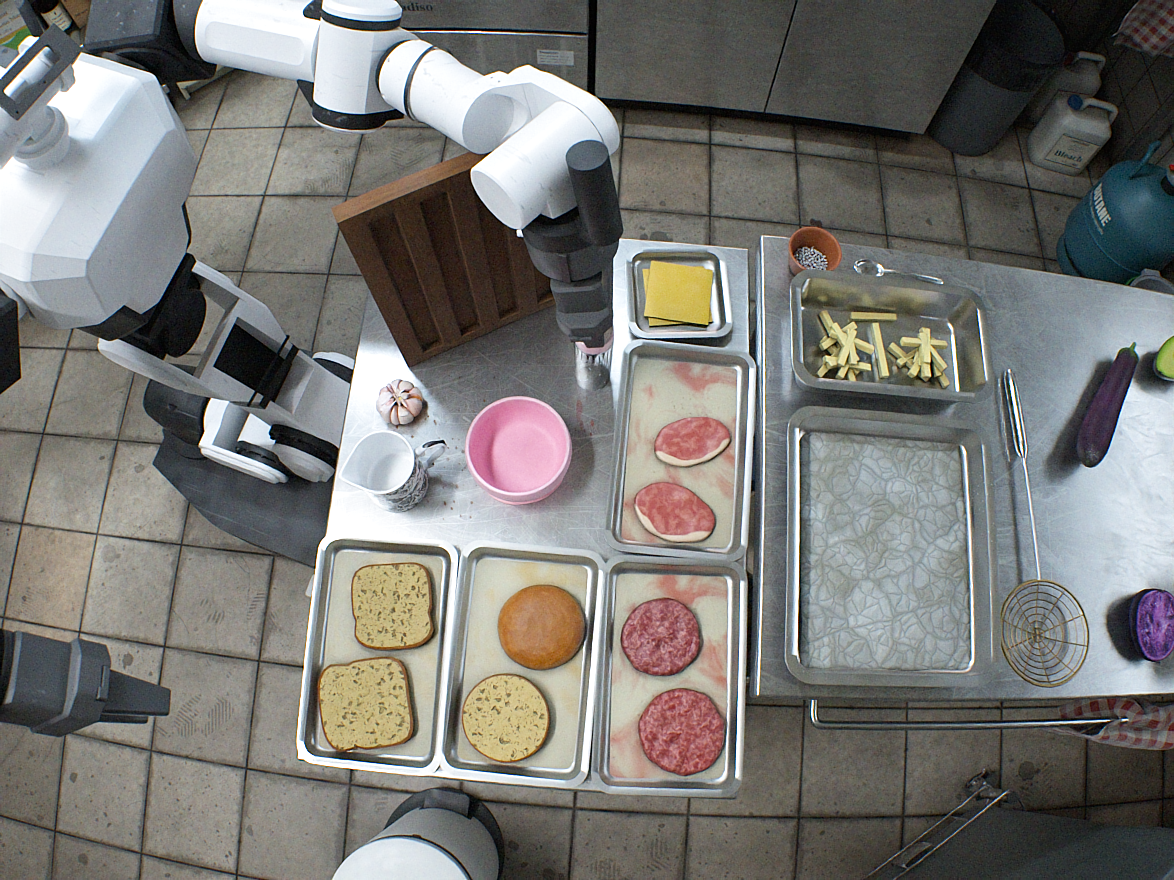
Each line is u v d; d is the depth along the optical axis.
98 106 0.674
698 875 1.604
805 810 1.647
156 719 1.682
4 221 0.629
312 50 0.719
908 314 1.004
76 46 0.572
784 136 2.187
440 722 0.871
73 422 1.901
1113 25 2.123
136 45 0.709
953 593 0.898
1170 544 0.920
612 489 0.956
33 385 1.933
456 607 0.911
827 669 0.869
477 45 1.925
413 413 0.985
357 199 0.707
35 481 1.851
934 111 1.970
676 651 0.902
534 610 0.902
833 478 0.938
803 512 0.926
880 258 1.039
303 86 0.759
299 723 0.867
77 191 0.659
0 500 1.833
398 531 0.959
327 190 2.114
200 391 1.083
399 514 0.966
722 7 1.727
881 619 0.887
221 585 1.782
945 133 2.140
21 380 1.937
